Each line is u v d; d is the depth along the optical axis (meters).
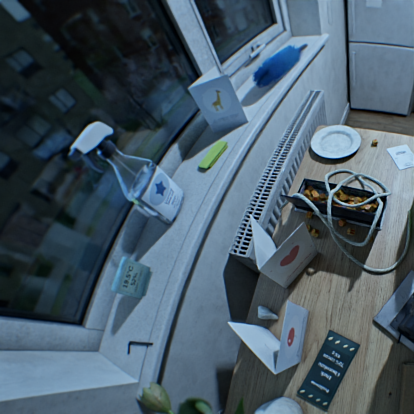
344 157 0.676
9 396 0.102
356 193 0.593
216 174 0.503
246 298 0.763
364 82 1.595
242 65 0.674
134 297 0.354
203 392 0.520
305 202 0.502
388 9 1.029
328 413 0.403
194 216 0.454
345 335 0.472
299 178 0.646
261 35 0.696
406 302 0.484
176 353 0.421
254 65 0.716
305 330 0.477
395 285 0.515
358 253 0.549
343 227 0.578
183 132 0.514
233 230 0.628
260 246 0.416
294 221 0.588
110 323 0.348
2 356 0.135
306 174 0.652
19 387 0.120
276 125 0.745
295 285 0.519
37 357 0.182
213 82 0.437
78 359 0.250
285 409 0.344
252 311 0.494
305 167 0.664
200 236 0.446
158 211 0.393
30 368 0.155
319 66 0.984
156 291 0.382
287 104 0.781
